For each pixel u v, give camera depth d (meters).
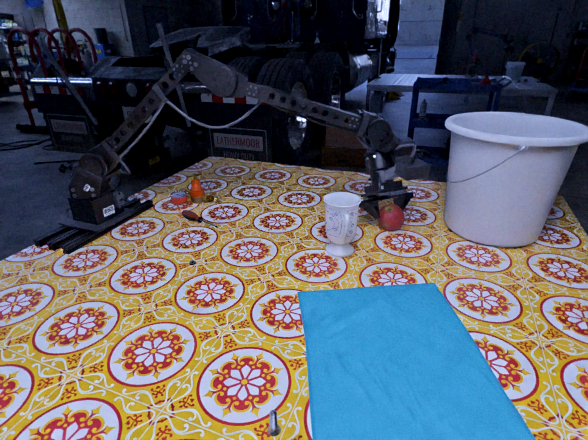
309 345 0.627
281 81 3.018
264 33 6.309
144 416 0.515
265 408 0.524
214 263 0.858
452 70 11.481
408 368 0.581
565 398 0.532
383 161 0.962
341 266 0.841
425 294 0.745
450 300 0.730
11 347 0.633
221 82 0.854
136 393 0.548
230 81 0.853
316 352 0.613
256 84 0.881
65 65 5.611
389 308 0.709
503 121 0.994
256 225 1.027
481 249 0.899
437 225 1.014
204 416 0.514
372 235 0.968
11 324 0.683
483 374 0.570
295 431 0.493
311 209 1.116
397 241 0.939
